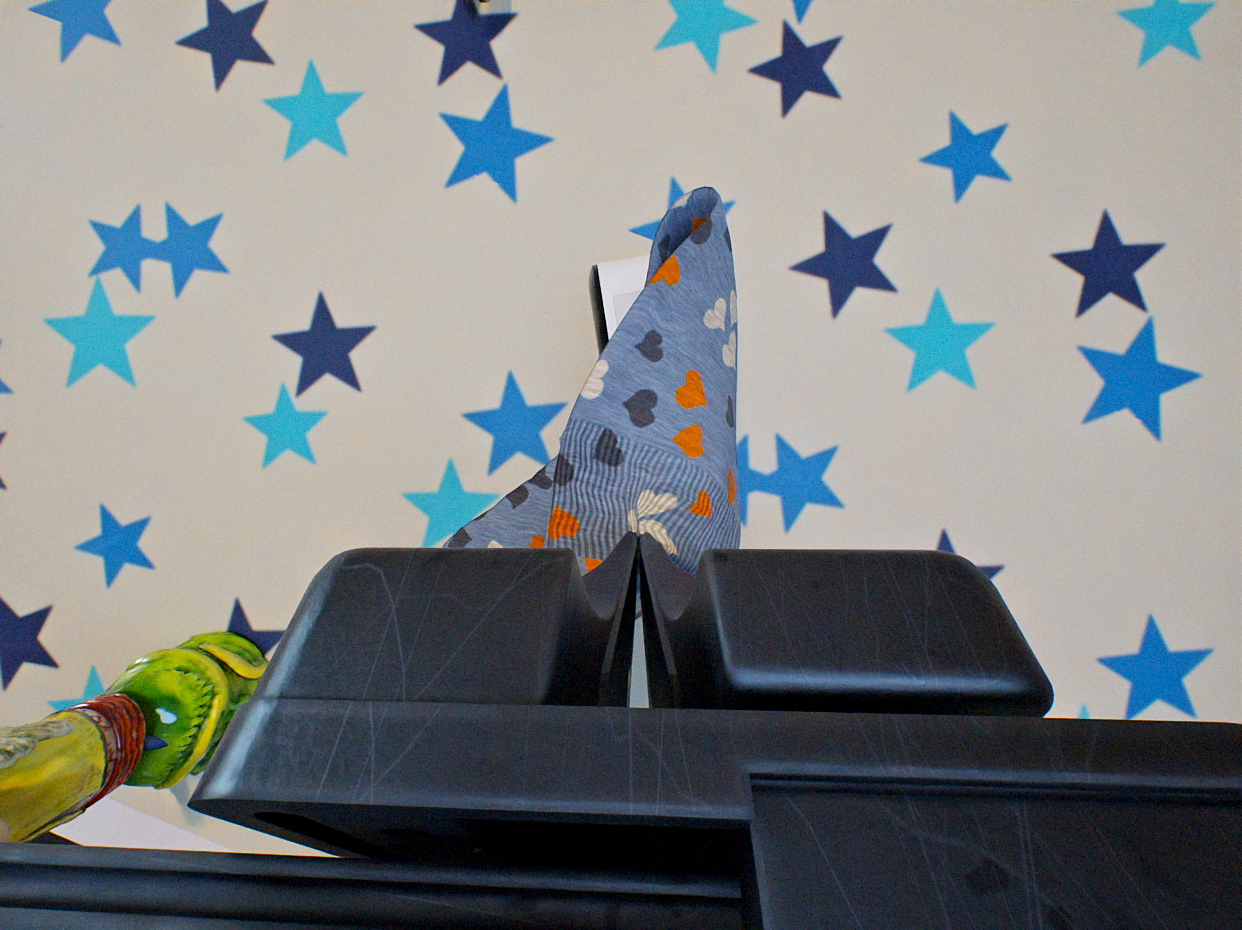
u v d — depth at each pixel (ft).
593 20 0.754
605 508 0.514
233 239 0.780
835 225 0.743
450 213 0.766
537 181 0.760
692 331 0.536
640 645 0.763
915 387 0.742
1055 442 0.735
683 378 0.526
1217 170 0.721
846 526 0.749
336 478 0.779
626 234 0.756
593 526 0.506
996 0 0.730
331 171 0.773
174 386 0.787
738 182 0.748
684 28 0.748
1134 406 0.730
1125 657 0.735
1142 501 0.731
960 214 0.736
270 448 0.782
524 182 0.761
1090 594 0.736
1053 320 0.733
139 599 0.794
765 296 0.749
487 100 0.762
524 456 0.767
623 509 0.520
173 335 0.786
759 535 0.754
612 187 0.756
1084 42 0.726
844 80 0.740
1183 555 0.730
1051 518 0.737
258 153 0.777
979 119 0.733
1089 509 0.734
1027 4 0.728
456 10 0.762
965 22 0.732
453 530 0.772
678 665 0.190
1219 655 0.730
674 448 0.518
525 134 0.760
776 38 0.743
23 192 0.793
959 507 0.742
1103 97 0.726
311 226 0.775
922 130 0.737
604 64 0.754
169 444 0.789
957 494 0.742
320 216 0.774
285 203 0.776
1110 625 0.735
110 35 0.784
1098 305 0.730
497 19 0.759
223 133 0.778
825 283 0.745
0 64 0.791
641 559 0.405
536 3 0.757
